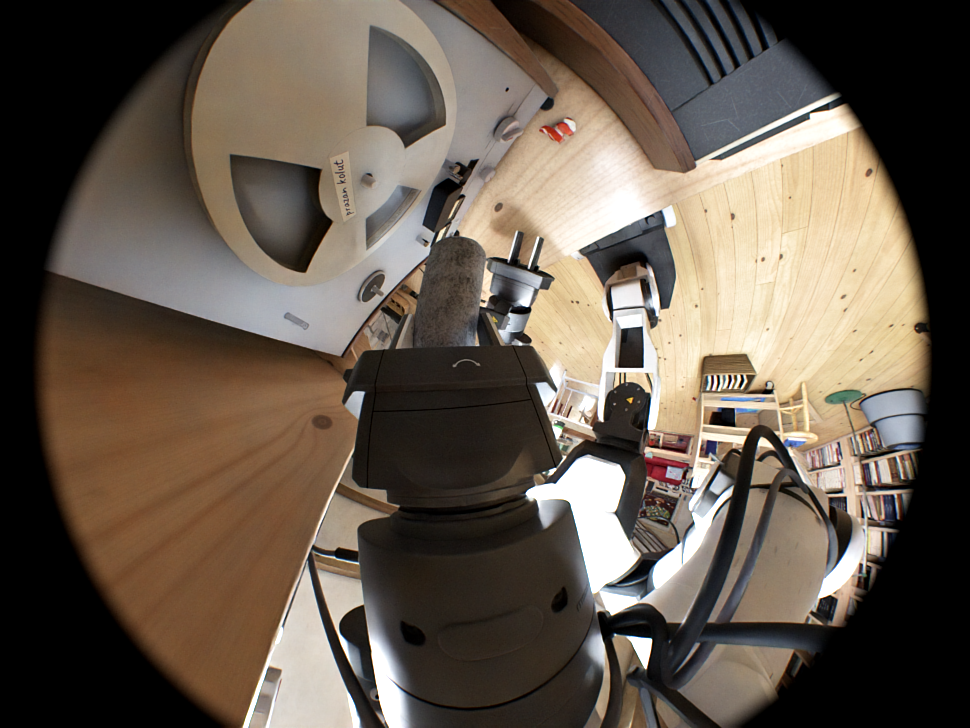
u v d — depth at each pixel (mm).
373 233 120
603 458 261
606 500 189
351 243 93
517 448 56
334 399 167
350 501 970
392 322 1651
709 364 565
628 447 261
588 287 1015
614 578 87
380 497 1319
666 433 1821
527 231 295
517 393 72
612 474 217
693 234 268
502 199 245
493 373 75
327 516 642
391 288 310
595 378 1970
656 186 79
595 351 1556
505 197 238
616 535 126
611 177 111
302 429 76
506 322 253
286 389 92
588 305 1153
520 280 258
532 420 64
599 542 134
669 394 1210
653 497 2549
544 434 60
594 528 159
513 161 159
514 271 252
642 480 182
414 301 872
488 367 77
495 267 262
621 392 341
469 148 98
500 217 290
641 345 337
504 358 82
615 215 163
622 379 1621
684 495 1637
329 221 62
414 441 53
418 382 67
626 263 576
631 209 136
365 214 79
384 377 65
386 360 72
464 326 134
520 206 245
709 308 423
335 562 334
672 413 1378
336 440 102
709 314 442
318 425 97
